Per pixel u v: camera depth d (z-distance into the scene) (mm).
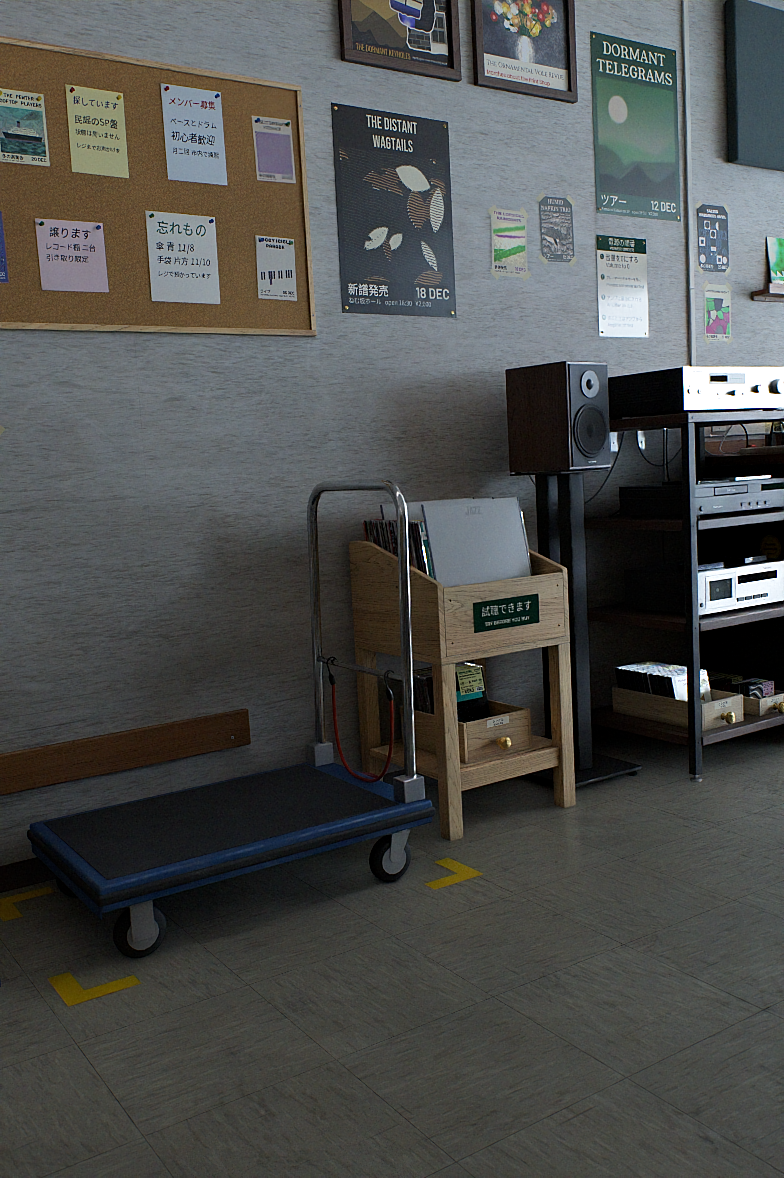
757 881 2193
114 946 2055
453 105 2881
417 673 2789
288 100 2603
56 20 2304
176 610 2544
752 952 1886
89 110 2343
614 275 3241
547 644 2649
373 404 2806
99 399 2410
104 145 2366
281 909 2186
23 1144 1451
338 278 2724
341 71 2689
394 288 2816
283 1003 1798
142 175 2418
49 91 2295
